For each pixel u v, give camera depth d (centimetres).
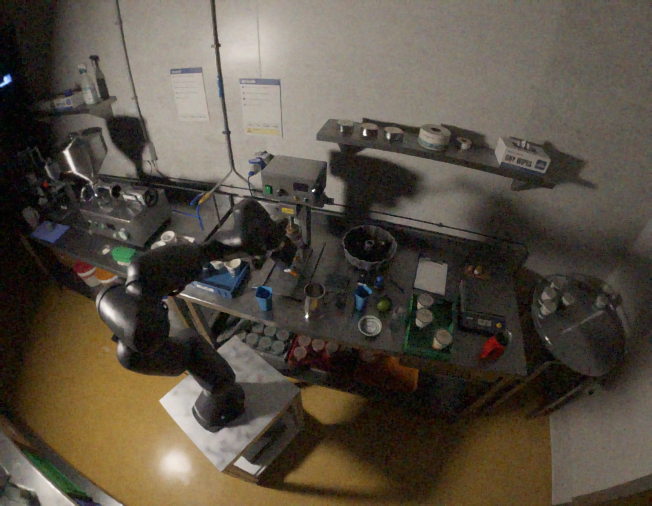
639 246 117.9
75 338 191.6
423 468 145.7
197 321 150.4
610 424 105.9
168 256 61.6
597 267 139.1
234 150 157.2
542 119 103.3
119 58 130.8
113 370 178.2
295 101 130.4
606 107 88.4
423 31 96.4
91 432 143.9
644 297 108.3
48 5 107.9
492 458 146.1
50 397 153.8
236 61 122.6
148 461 138.8
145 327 52.5
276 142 147.7
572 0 68.0
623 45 69.3
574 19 72.5
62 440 134.8
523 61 91.3
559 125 102.0
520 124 108.2
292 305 128.2
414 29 96.8
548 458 140.4
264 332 175.2
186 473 137.6
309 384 184.6
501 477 136.8
